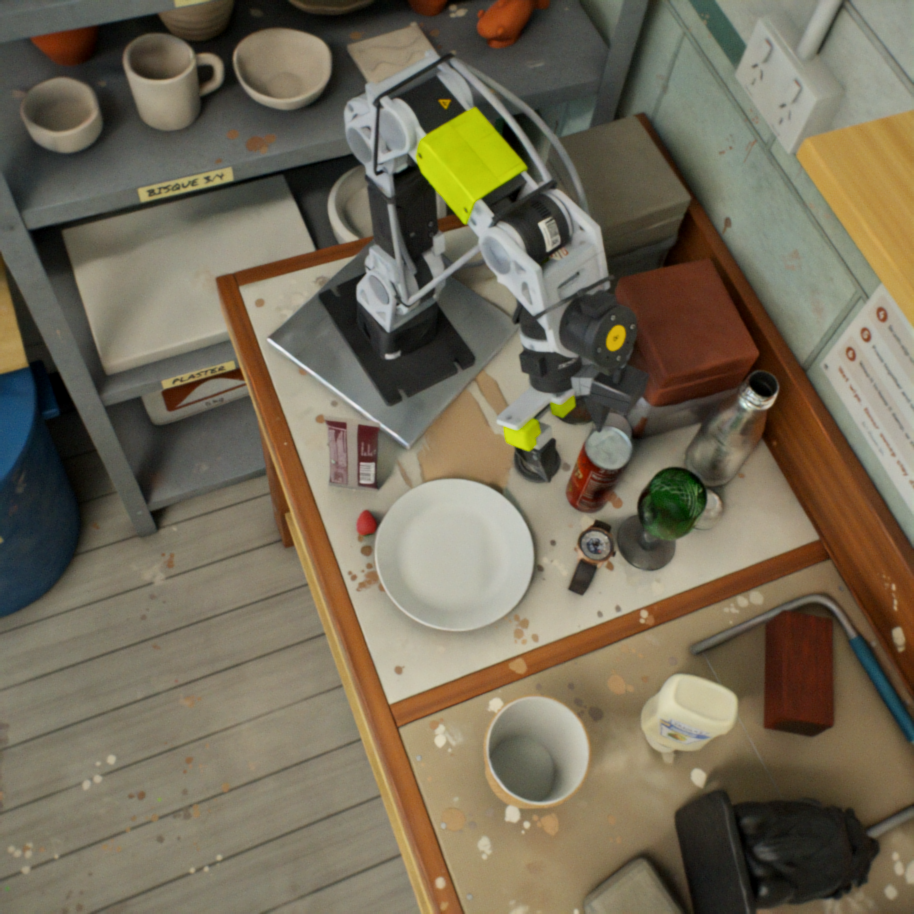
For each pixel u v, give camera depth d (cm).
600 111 136.1
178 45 116.8
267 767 174.3
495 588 114.0
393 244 105.1
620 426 123.9
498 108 91.5
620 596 115.6
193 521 193.5
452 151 90.4
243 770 173.7
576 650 112.3
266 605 187.3
